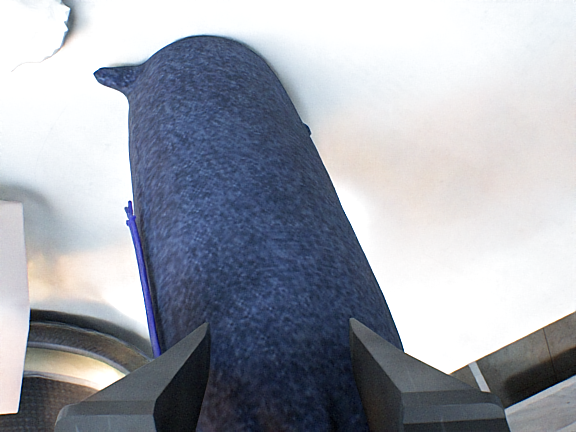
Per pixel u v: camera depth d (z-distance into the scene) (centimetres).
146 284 34.2
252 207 35.1
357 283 33.7
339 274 33.4
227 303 31.1
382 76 52.7
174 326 31.9
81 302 59.7
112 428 22.3
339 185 57.9
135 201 39.5
